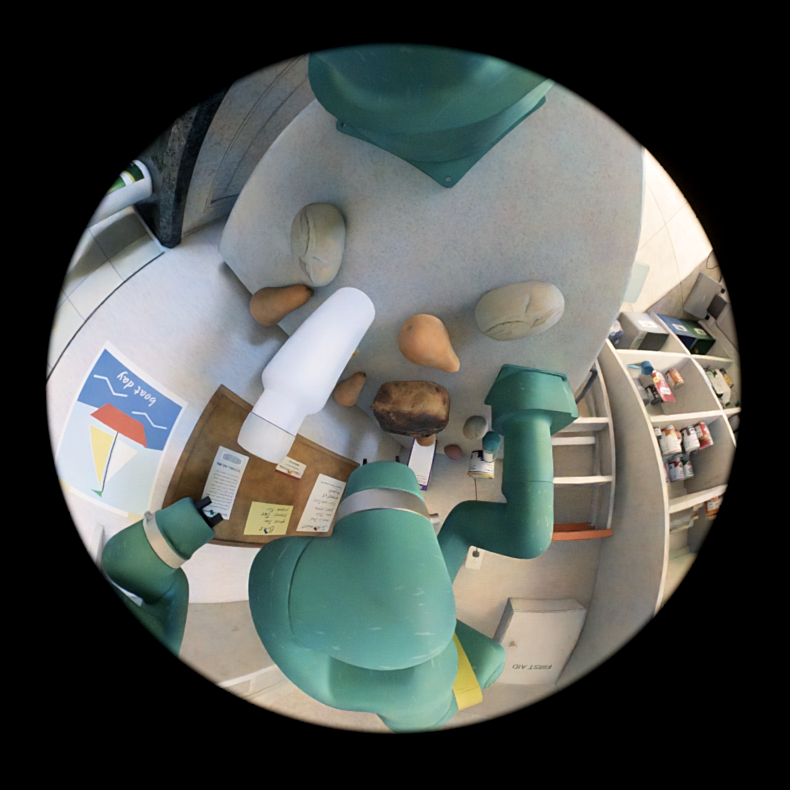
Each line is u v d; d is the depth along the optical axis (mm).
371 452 743
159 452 121
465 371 280
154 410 123
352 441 633
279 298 196
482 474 538
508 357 223
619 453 316
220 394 241
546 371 211
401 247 146
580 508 386
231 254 166
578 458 517
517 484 167
